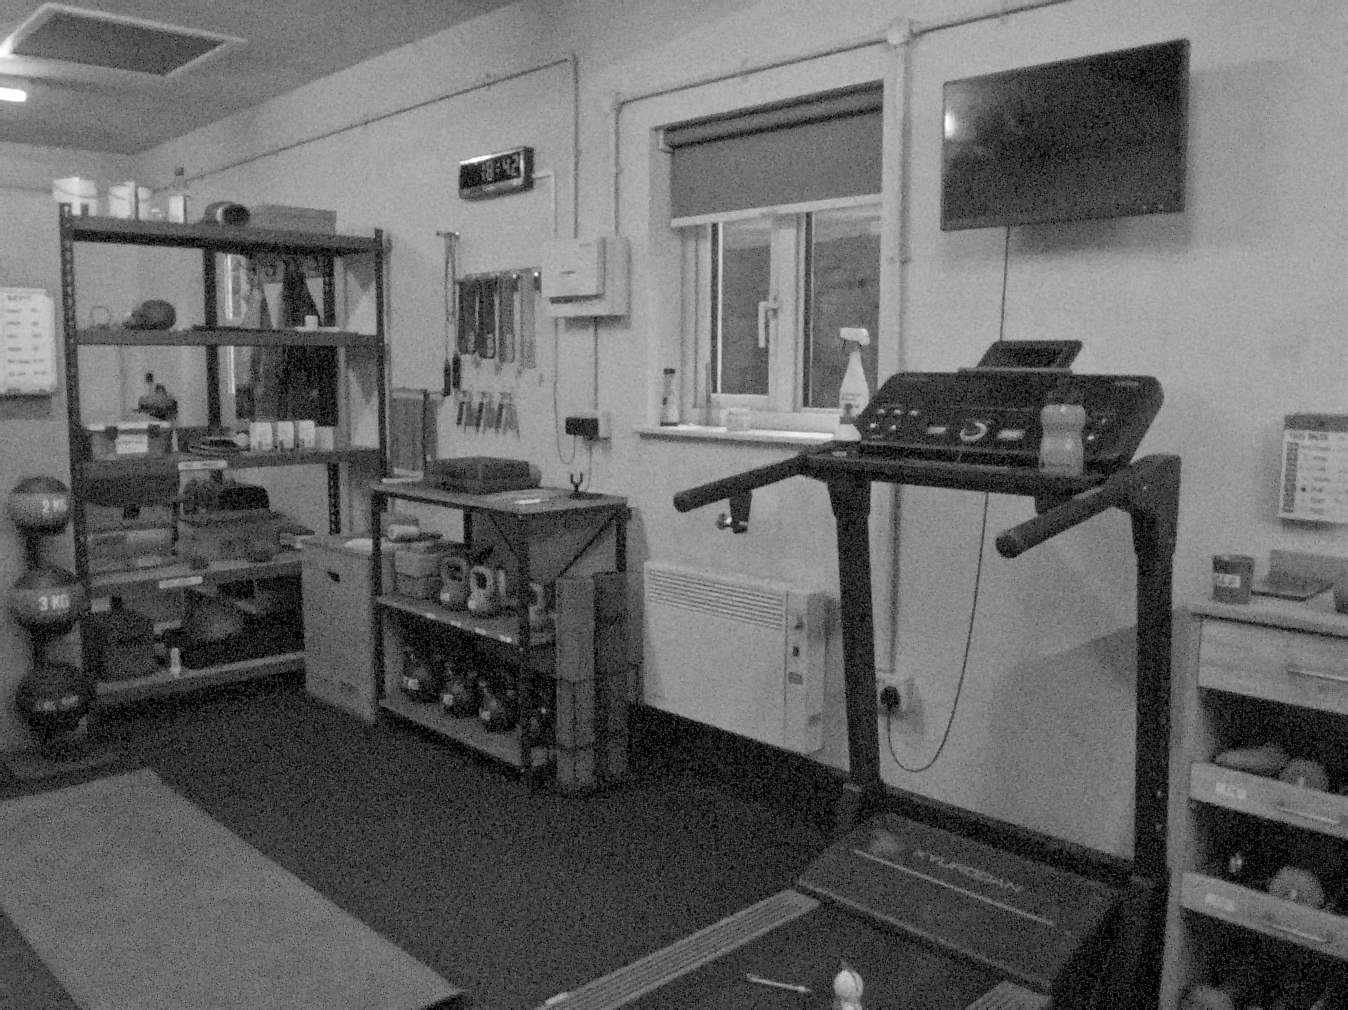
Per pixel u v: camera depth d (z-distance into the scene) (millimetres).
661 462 3458
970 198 2480
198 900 2627
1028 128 2365
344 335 4387
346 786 3394
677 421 3439
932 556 2780
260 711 4118
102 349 6531
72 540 3689
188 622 4228
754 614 3103
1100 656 2481
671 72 3296
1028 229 2525
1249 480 2221
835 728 3045
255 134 5335
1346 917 1849
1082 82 2270
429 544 3890
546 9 3688
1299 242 2116
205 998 2211
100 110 5350
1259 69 2139
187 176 5928
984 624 2689
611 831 3087
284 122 5106
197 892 2669
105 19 3871
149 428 3908
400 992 2255
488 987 2292
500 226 3961
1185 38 2114
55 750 3624
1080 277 2445
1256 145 2157
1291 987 1992
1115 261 2385
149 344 4295
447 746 3768
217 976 2296
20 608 3385
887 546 2848
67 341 3686
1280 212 2136
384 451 4552
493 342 3972
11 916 2517
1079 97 2277
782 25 2984
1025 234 2531
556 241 3568
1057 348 2275
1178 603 2345
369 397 4719
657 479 3477
